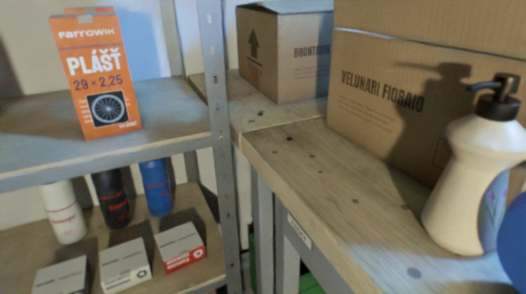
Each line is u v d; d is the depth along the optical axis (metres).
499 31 0.293
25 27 0.744
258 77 0.771
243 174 1.194
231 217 0.675
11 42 0.744
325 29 0.666
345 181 0.426
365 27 0.444
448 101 0.356
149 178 0.869
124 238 0.855
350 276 0.317
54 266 0.719
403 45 0.394
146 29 0.857
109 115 0.553
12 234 0.877
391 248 0.318
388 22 0.405
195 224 0.900
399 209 0.372
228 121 0.580
